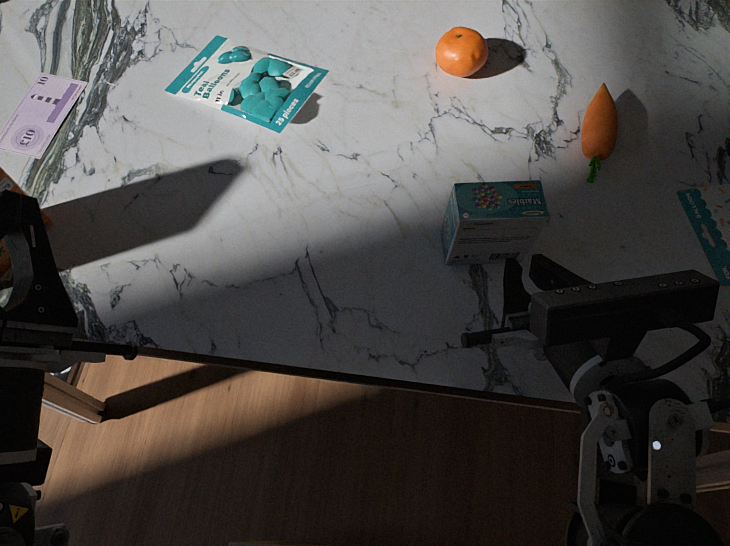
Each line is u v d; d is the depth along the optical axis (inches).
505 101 29.37
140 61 30.26
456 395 25.47
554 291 14.88
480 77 30.07
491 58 30.69
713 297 14.79
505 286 20.86
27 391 12.27
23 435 12.07
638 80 30.12
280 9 32.14
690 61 30.77
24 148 27.63
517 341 17.77
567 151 28.00
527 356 23.36
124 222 25.90
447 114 28.94
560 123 28.77
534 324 14.97
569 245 25.67
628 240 25.83
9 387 11.92
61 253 25.16
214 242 25.51
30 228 13.39
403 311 24.16
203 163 27.40
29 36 30.96
